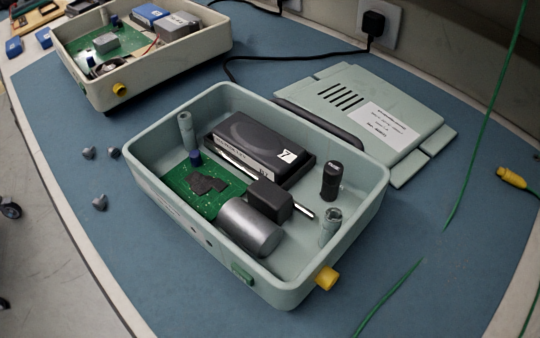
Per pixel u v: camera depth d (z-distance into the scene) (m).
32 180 1.635
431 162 0.398
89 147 0.447
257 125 0.367
